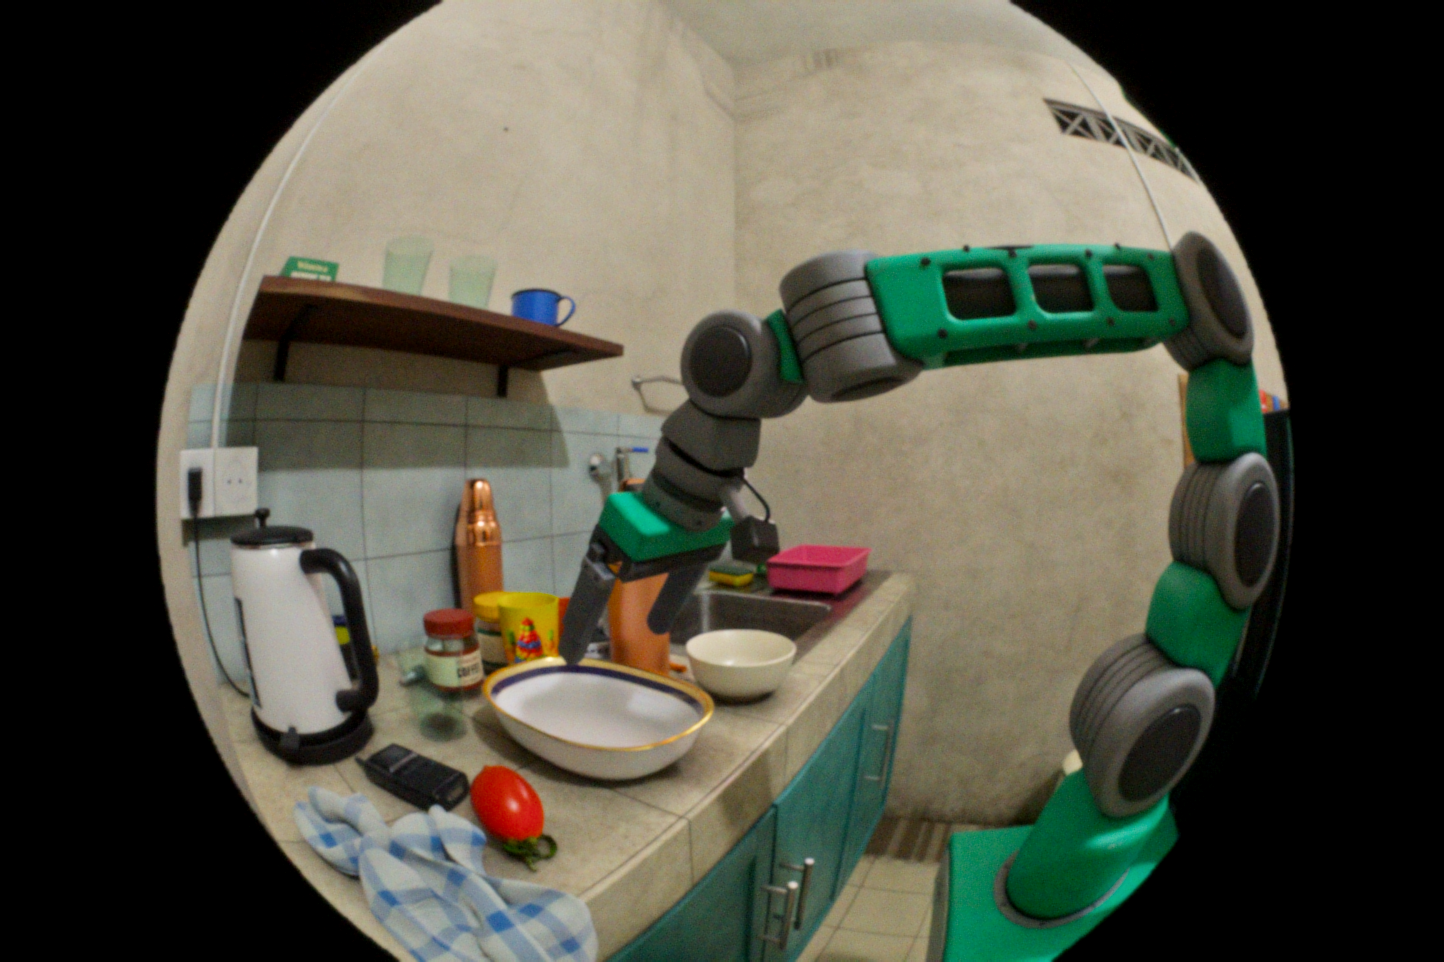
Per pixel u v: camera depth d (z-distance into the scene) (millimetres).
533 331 686
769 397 330
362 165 522
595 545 372
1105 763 207
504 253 860
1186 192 775
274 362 478
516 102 786
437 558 772
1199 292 177
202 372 335
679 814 377
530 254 919
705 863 394
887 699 1162
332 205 499
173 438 278
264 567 318
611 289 1148
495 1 559
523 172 859
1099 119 960
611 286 1147
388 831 216
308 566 362
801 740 600
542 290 771
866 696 898
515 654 587
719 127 1552
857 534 1524
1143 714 198
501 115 763
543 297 776
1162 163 807
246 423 438
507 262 870
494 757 438
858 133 1425
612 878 283
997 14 781
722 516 418
